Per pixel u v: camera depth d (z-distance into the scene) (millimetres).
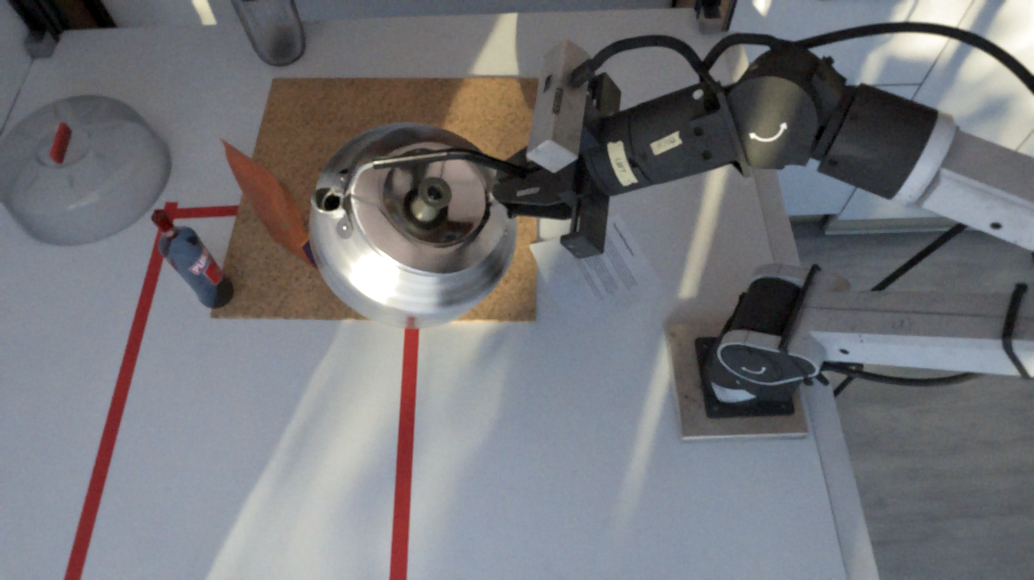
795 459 726
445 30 1046
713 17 1010
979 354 499
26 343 807
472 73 1002
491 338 800
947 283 1721
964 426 1546
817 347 582
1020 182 401
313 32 1050
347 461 734
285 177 912
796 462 724
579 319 809
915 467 1505
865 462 1512
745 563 678
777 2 1170
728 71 995
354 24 1056
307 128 952
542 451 735
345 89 985
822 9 1184
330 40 1041
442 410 759
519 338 799
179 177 921
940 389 1589
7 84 981
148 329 813
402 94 979
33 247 872
